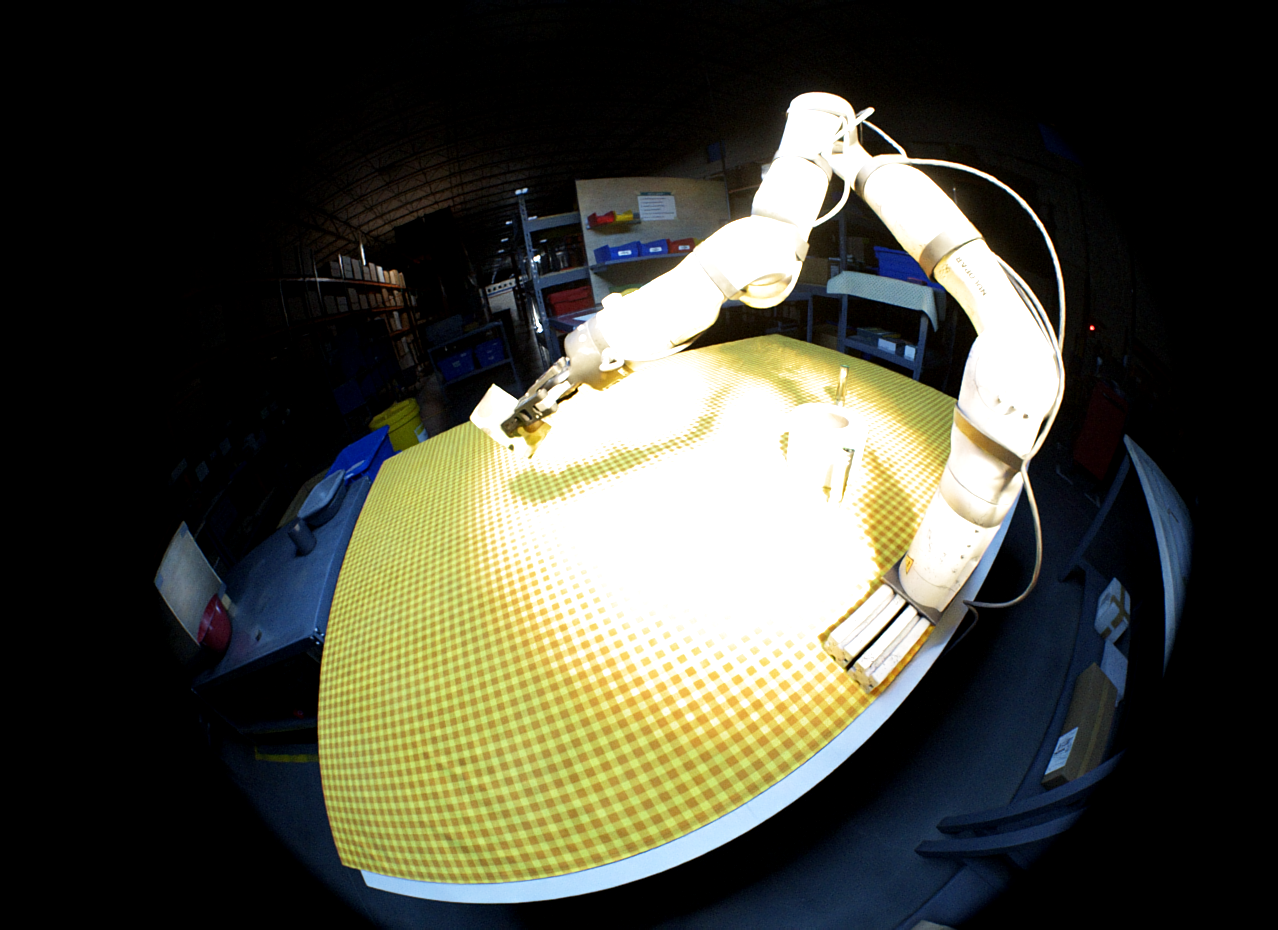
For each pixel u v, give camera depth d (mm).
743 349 1355
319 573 629
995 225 3680
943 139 3133
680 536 538
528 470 755
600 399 1048
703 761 267
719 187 1788
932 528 288
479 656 382
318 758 475
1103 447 880
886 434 715
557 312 2058
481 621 431
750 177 9394
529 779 250
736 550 500
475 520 626
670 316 283
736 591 441
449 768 243
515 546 556
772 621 396
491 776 246
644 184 1586
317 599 546
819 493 578
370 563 540
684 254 1721
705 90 6276
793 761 250
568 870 160
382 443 1478
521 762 266
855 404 855
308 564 661
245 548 1405
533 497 667
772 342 1430
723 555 496
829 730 268
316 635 465
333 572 664
